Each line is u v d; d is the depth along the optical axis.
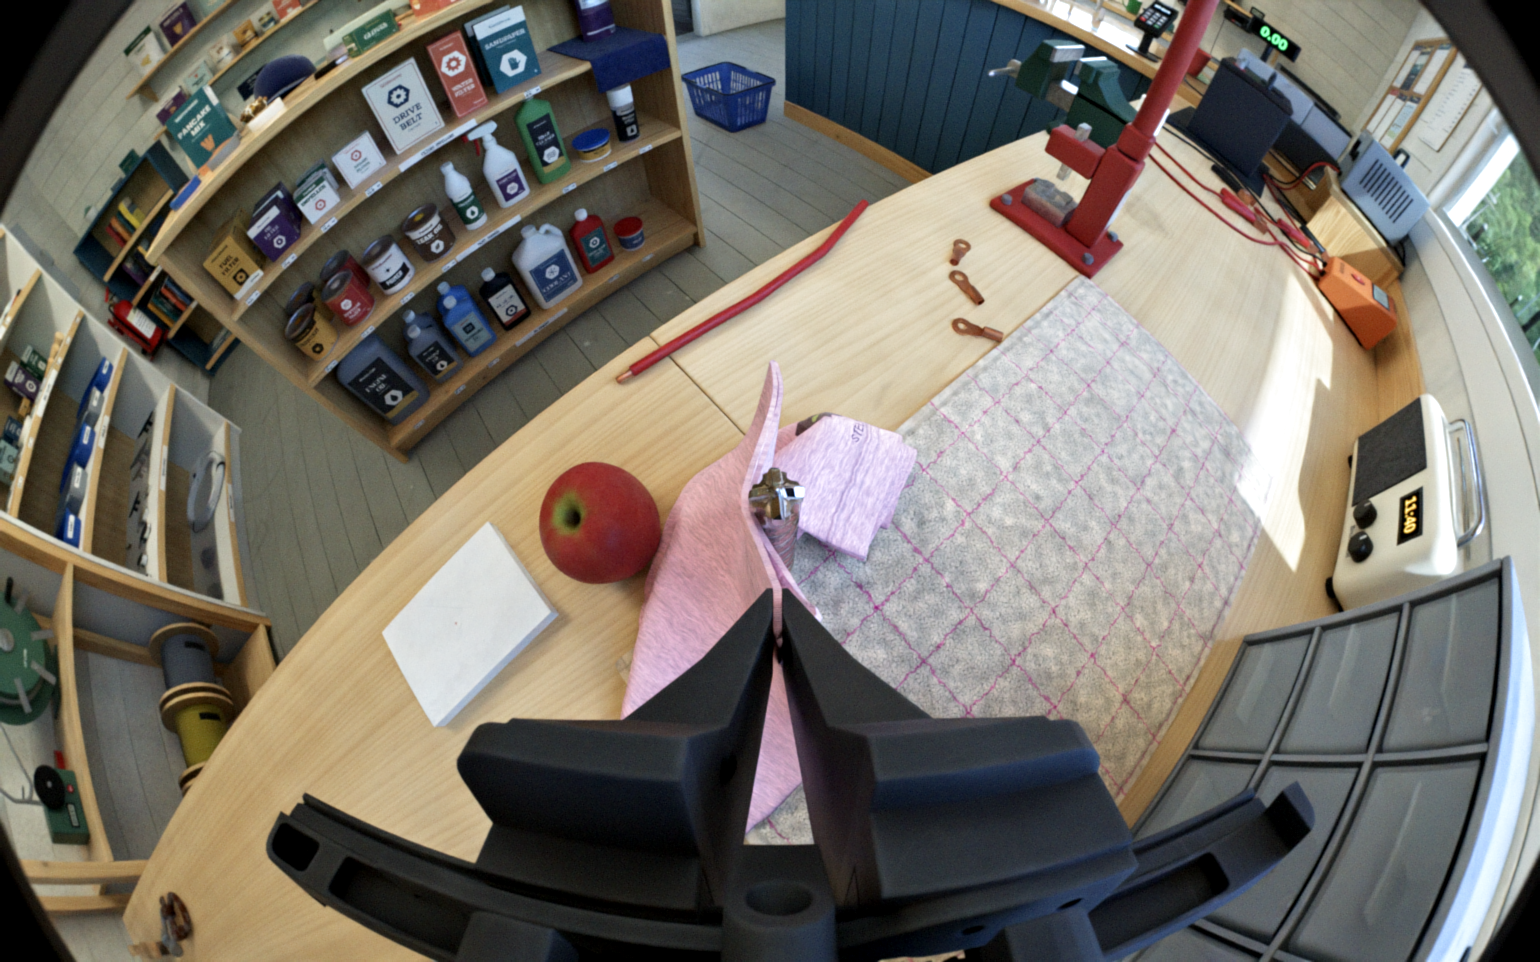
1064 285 0.381
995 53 1.061
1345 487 0.305
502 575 0.276
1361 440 0.288
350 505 1.258
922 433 0.318
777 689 0.231
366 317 0.922
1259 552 0.285
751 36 2.547
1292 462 0.316
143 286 0.846
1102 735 0.242
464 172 1.038
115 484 0.670
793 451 0.277
